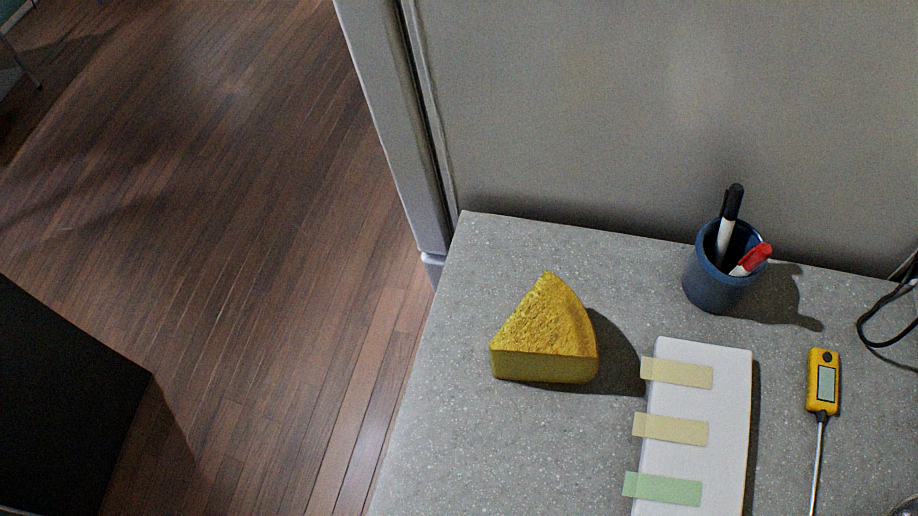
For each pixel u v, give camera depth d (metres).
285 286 1.737
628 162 0.531
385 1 0.438
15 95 3.110
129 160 2.276
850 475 0.410
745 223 0.494
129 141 2.364
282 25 2.701
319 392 1.514
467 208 0.692
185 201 2.042
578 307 0.478
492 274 0.602
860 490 0.398
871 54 0.318
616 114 0.479
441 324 0.576
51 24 3.799
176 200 2.055
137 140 2.353
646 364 0.492
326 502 1.331
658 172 0.529
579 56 0.433
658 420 0.460
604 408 0.500
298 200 1.941
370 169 1.973
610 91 0.457
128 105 2.562
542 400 0.515
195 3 3.138
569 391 0.516
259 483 1.377
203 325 1.696
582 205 0.618
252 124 2.242
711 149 0.477
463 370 0.544
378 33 0.470
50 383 1.178
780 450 0.443
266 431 1.464
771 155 0.454
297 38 2.590
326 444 1.423
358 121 2.135
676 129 0.470
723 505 0.407
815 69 0.355
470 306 0.584
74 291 1.876
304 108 2.241
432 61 0.485
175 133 2.317
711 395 0.465
